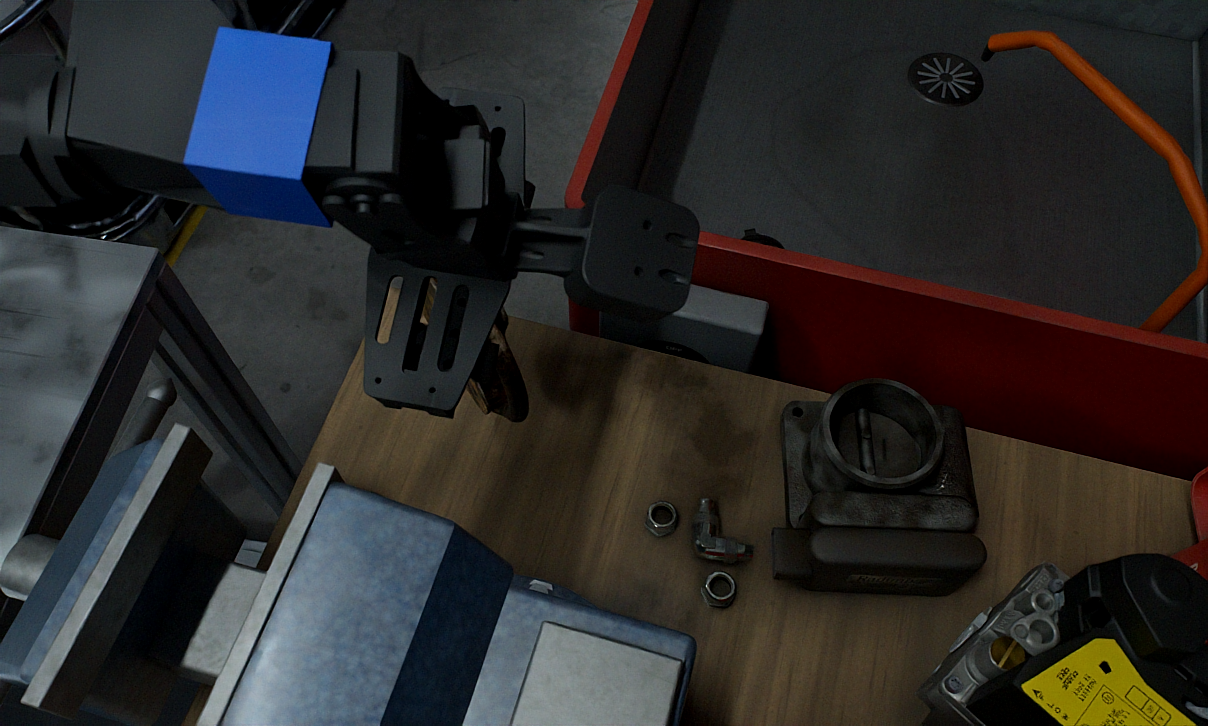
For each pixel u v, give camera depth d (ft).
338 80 1.031
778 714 1.745
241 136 1.013
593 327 2.628
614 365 2.101
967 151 3.190
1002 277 2.945
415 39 6.783
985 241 3.011
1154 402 2.202
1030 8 3.495
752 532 1.913
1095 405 2.277
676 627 1.823
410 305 1.394
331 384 5.450
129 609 1.353
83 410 2.156
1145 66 3.369
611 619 1.433
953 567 1.684
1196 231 3.020
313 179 1.037
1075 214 3.058
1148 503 1.933
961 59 3.385
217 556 1.627
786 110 3.286
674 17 3.020
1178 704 1.360
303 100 1.022
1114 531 1.905
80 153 1.042
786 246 3.010
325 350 5.559
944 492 1.806
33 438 2.115
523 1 6.960
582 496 1.954
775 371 2.555
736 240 2.180
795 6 3.534
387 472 1.984
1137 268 2.955
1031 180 3.127
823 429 1.786
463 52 6.716
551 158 6.242
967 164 3.163
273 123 1.016
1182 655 1.348
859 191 3.113
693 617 1.832
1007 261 2.973
